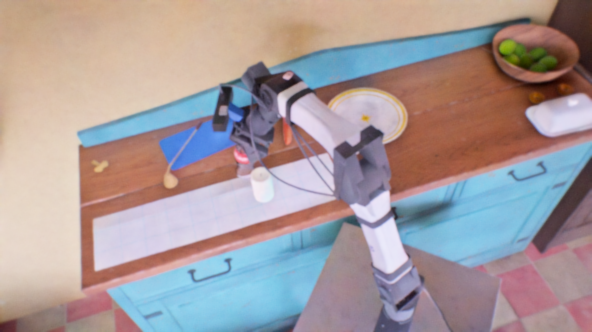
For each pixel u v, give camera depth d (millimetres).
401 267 905
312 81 1443
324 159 1276
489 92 1415
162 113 1352
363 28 1380
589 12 1440
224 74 1346
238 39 1272
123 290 1179
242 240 1128
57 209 1548
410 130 1330
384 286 932
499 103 1380
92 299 1995
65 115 1281
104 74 1223
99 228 1171
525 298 1897
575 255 2008
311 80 1438
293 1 1237
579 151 1392
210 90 1355
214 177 1258
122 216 1191
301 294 1561
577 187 1693
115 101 1298
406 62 1511
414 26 1437
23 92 1190
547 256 2010
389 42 1431
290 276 1430
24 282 1792
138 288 1187
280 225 1149
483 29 1511
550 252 2021
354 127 804
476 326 1001
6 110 1213
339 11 1307
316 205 1182
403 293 924
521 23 1544
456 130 1321
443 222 1490
